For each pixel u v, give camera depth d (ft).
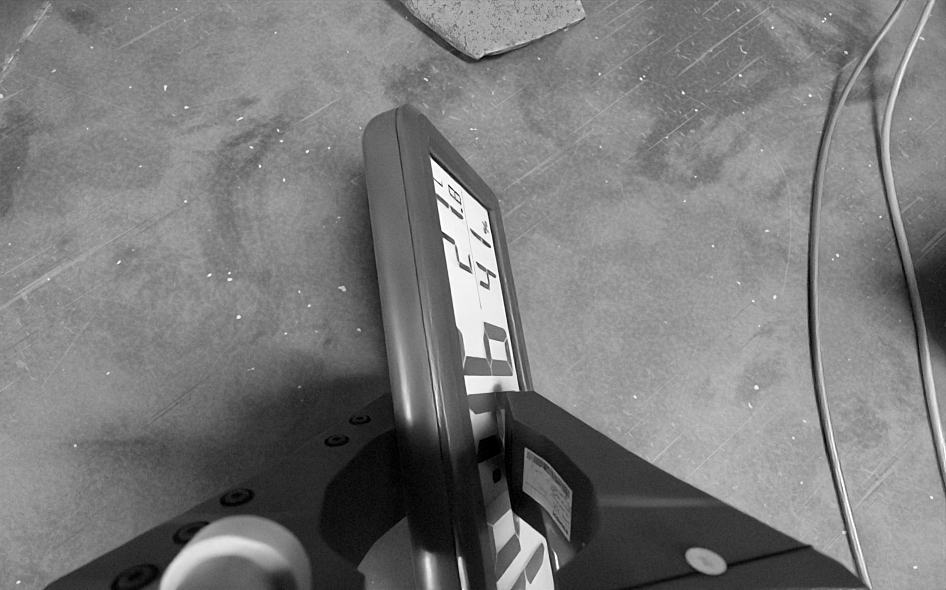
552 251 0.653
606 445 0.339
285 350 0.601
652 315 0.641
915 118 0.740
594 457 0.321
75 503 0.548
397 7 0.728
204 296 0.610
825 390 0.623
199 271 0.617
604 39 0.738
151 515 0.550
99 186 0.635
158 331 0.597
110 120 0.657
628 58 0.733
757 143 0.712
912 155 0.724
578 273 0.648
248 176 0.651
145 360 0.588
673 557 0.223
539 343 0.623
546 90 0.711
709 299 0.651
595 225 0.666
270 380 0.592
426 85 0.700
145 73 0.677
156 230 0.626
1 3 0.688
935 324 0.663
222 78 0.682
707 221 0.678
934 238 0.694
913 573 0.586
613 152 0.694
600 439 0.348
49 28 0.684
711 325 0.643
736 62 0.743
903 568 0.587
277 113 0.675
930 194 0.711
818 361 0.631
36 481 0.550
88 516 0.545
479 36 0.675
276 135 0.667
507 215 0.661
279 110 0.676
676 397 0.618
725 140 0.710
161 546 0.228
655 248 0.664
